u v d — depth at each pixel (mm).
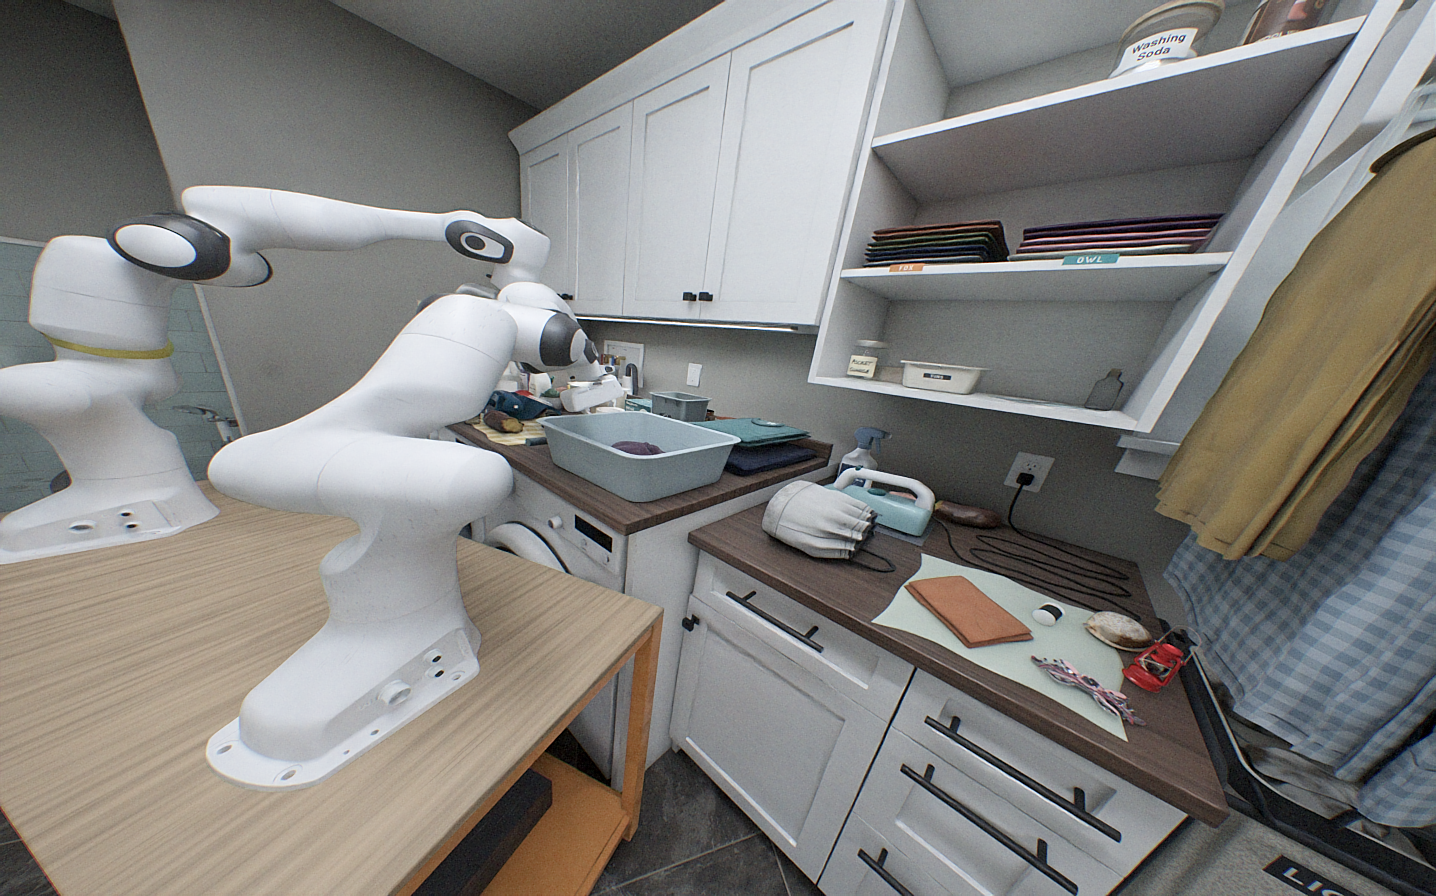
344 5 1081
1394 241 325
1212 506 424
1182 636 740
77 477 627
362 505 346
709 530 766
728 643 788
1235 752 498
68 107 1233
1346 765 305
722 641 799
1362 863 397
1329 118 422
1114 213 738
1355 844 418
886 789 598
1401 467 355
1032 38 711
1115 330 766
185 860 294
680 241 1033
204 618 516
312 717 358
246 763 354
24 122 1194
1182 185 680
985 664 487
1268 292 644
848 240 770
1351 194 583
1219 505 413
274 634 502
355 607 390
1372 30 398
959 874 547
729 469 922
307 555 667
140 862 291
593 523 724
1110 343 773
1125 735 406
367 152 1217
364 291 1320
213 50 973
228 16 972
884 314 1025
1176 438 740
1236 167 642
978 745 504
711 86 878
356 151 1200
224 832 312
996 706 449
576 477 794
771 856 838
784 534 691
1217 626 507
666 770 985
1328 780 520
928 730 536
